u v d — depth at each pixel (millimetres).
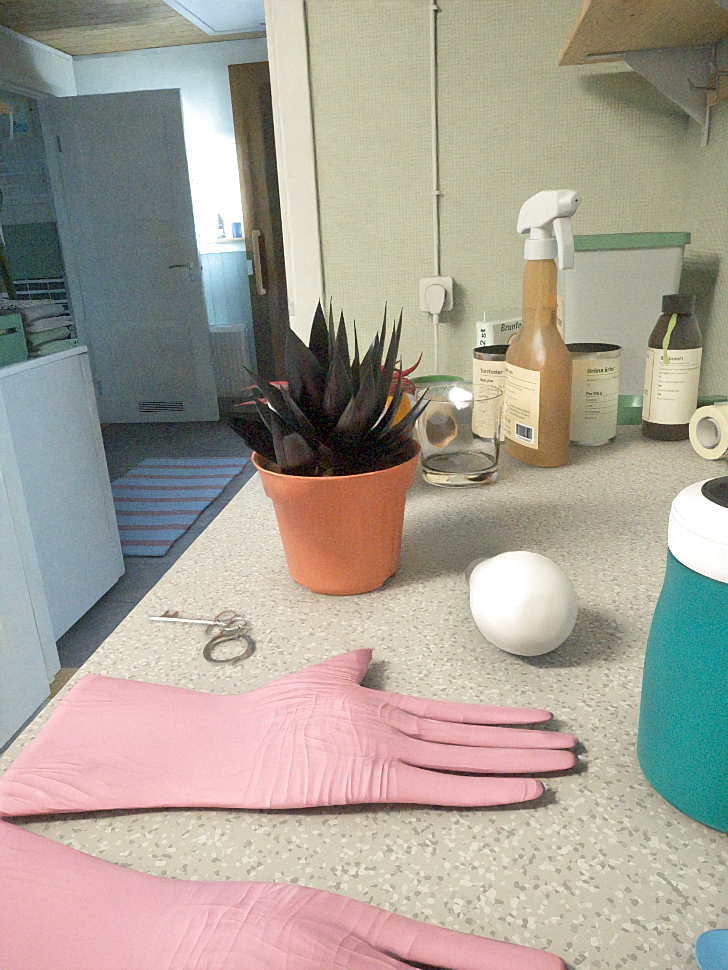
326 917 244
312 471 465
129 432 4732
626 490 671
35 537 2064
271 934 232
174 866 290
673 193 1355
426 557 554
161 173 4394
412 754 325
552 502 651
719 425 724
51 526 2142
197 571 551
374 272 1479
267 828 306
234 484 3601
